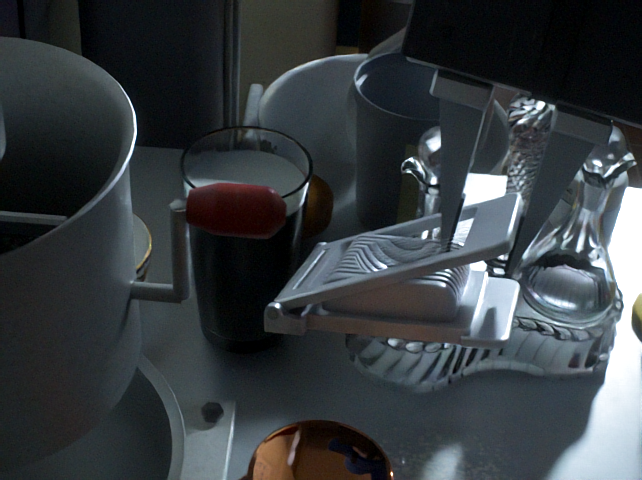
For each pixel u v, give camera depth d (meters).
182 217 0.418
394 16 1.640
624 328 0.790
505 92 1.622
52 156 0.499
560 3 0.445
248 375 0.730
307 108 1.390
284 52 1.632
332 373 0.736
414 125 0.766
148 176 0.903
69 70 0.458
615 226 0.890
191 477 0.649
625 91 0.457
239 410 0.704
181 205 0.419
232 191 0.410
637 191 0.933
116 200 0.403
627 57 0.452
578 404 0.725
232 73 1.271
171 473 0.527
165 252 0.826
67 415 0.425
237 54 1.253
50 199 0.519
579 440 0.699
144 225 0.765
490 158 1.335
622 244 0.871
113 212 0.403
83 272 0.393
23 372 0.393
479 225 0.504
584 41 0.454
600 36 0.452
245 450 0.677
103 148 0.467
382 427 0.700
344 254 0.536
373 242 0.545
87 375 0.424
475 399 0.725
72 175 0.500
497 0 0.458
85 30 1.092
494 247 0.464
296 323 0.496
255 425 0.694
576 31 0.449
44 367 0.399
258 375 0.730
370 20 1.718
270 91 1.299
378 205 0.836
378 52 1.197
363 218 0.862
